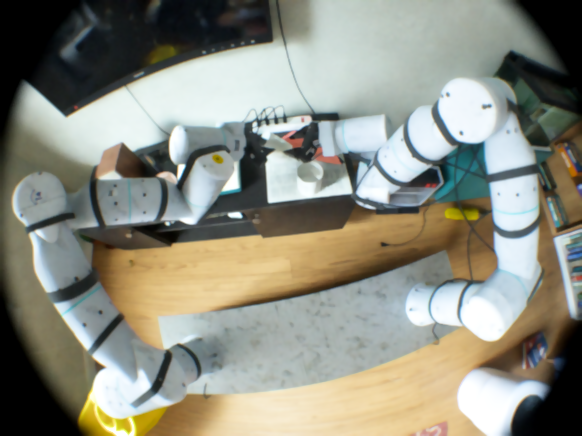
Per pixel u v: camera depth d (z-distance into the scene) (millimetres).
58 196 225
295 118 890
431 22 496
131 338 283
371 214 1322
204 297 1181
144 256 1268
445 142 311
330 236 1286
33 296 667
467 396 756
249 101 865
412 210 1290
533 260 262
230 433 865
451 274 692
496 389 587
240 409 936
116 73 466
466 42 539
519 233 259
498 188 280
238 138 570
